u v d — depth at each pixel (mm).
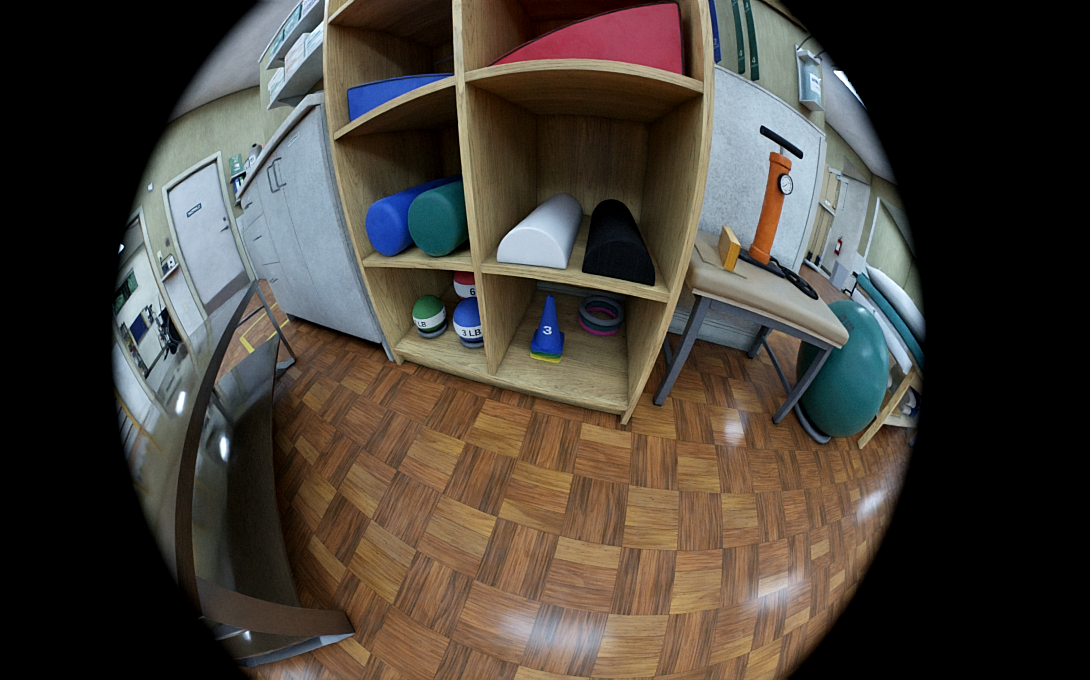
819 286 1661
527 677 212
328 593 283
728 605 222
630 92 282
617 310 853
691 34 126
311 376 814
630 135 576
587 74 237
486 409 716
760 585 213
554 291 1033
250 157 462
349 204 498
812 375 379
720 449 540
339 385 783
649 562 374
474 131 347
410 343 823
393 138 555
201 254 1122
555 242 431
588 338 809
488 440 642
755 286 365
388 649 225
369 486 523
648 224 606
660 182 468
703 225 652
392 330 787
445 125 675
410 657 223
